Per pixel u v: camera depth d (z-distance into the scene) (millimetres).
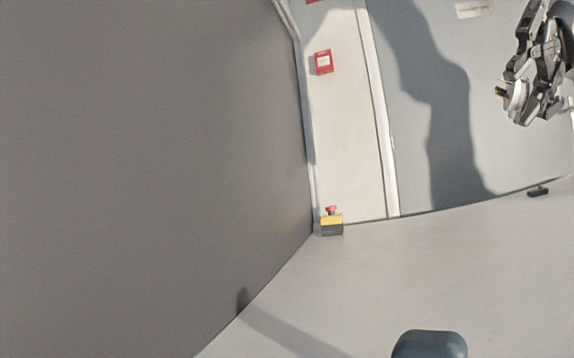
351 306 319
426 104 1069
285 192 642
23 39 122
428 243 503
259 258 441
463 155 991
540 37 210
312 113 1241
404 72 1115
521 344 131
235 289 348
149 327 195
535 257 254
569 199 388
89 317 144
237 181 405
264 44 639
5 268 94
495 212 568
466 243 429
